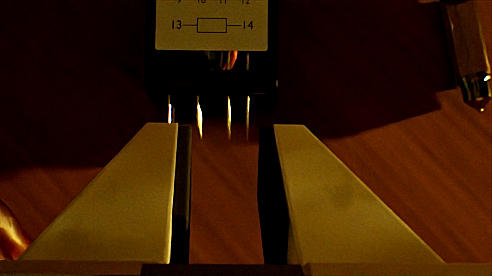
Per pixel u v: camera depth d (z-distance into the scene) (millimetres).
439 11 242
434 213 235
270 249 128
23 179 235
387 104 238
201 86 217
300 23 241
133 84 238
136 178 134
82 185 235
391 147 237
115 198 127
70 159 236
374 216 125
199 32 218
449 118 238
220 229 234
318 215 124
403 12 241
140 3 241
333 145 237
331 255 114
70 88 238
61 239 116
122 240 116
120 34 240
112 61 239
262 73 218
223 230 234
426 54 240
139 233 118
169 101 219
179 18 218
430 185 236
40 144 236
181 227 126
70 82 238
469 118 238
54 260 106
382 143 237
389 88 239
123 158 140
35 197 235
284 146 147
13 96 238
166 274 86
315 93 239
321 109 238
